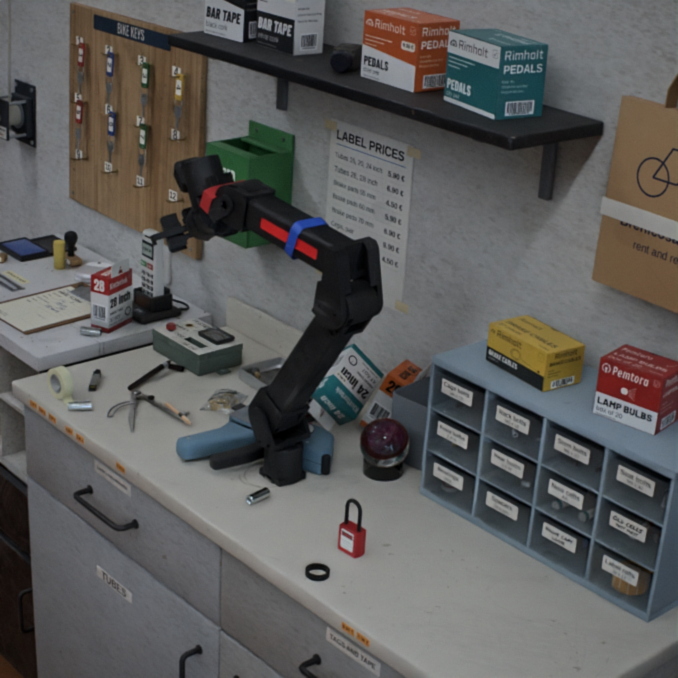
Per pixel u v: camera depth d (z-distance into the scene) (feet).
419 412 7.250
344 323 6.473
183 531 7.063
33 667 9.539
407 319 7.843
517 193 6.999
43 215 10.854
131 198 9.693
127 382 8.188
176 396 8.050
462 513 6.916
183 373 8.351
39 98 10.527
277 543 6.608
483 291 7.336
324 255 6.473
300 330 8.620
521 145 6.127
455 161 7.286
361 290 6.506
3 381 9.107
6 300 9.253
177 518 7.080
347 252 6.441
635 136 6.167
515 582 6.391
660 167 6.089
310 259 6.549
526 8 6.679
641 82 6.253
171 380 8.249
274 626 6.608
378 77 6.947
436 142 7.363
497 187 7.096
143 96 9.215
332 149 8.011
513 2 6.734
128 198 9.724
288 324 8.701
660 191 6.110
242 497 7.001
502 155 7.021
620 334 6.679
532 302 7.082
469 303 7.435
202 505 6.903
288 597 6.461
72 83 9.993
